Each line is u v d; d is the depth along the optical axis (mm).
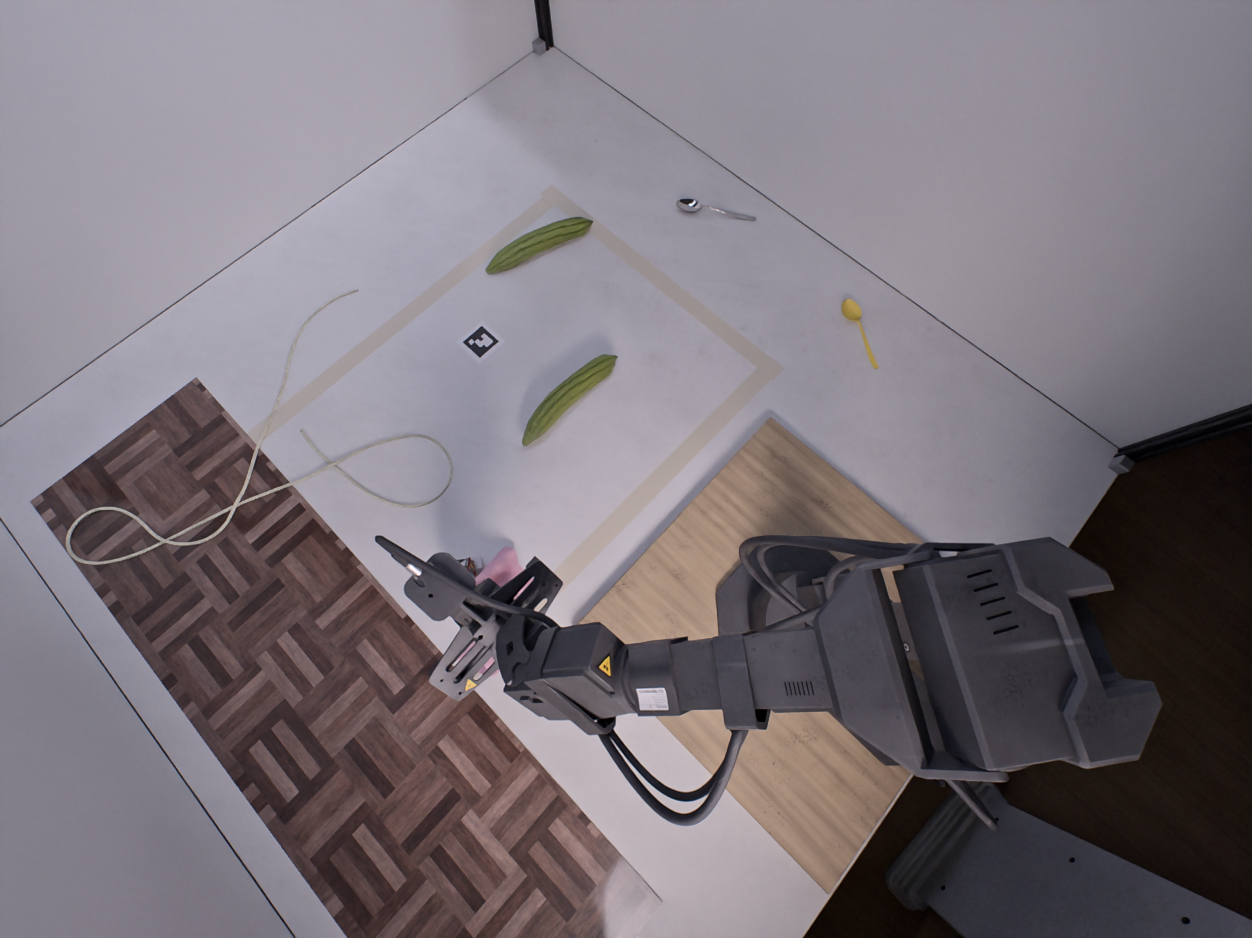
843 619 267
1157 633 1406
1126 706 220
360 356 785
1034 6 489
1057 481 734
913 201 706
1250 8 405
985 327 764
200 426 746
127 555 690
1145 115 488
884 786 603
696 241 854
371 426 751
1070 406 757
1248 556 1471
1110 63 480
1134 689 224
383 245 847
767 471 718
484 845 594
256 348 788
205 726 629
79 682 607
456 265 836
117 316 763
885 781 604
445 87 902
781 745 615
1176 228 530
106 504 711
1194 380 618
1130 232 560
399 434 747
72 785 513
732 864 592
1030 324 712
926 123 626
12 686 543
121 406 757
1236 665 1382
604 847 594
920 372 784
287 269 831
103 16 556
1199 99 457
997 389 776
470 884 583
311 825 599
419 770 617
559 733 632
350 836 596
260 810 603
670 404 765
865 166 719
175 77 632
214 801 607
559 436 748
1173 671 1377
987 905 1022
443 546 699
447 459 737
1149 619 1416
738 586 662
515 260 813
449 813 603
